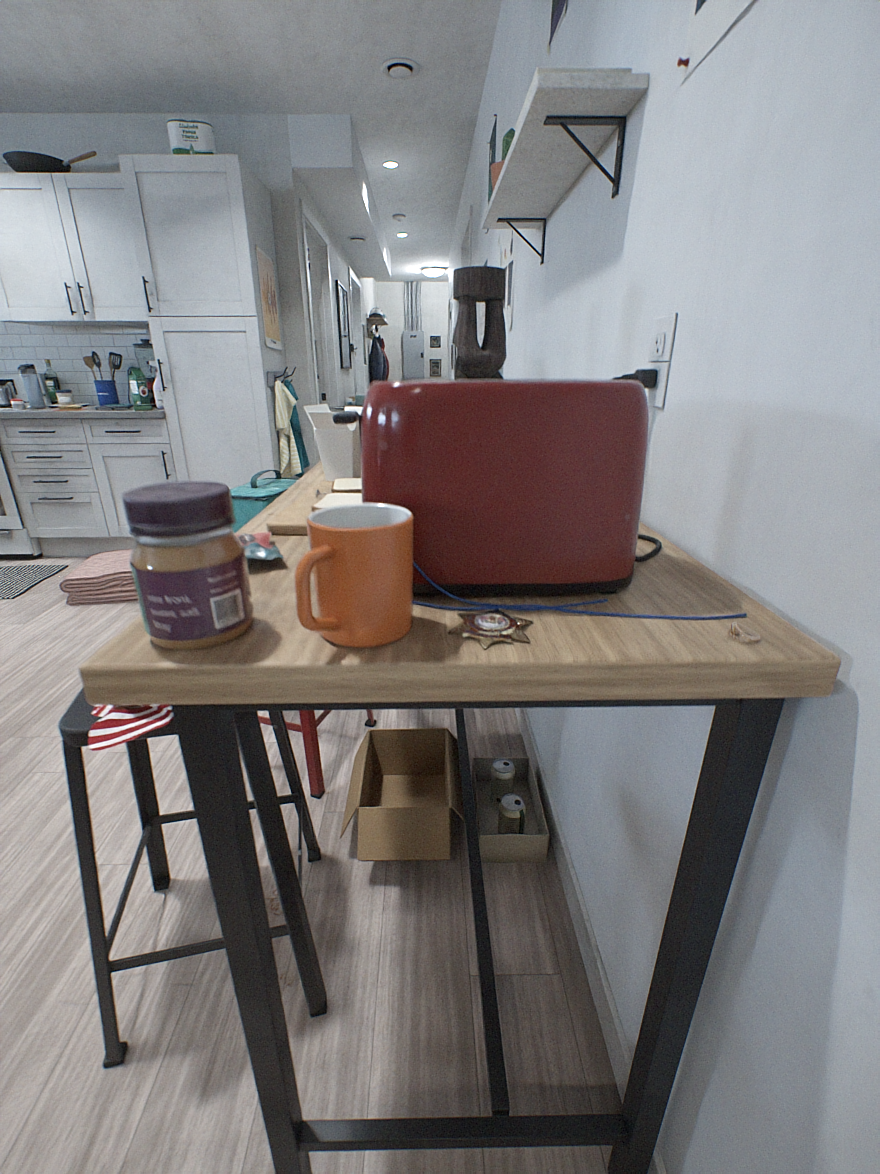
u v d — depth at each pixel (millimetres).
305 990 966
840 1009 421
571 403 439
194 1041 956
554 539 478
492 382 437
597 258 994
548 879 1260
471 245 3560
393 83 2751
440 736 1530
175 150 2832
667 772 721
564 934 1137
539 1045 949
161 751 1692
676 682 401
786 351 477
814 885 448
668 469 711
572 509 468
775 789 498
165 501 368
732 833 502
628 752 861
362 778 1334
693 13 633
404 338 8939
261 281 3007
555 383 437
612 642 421
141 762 1092
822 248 433
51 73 2650
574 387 437
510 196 1226
